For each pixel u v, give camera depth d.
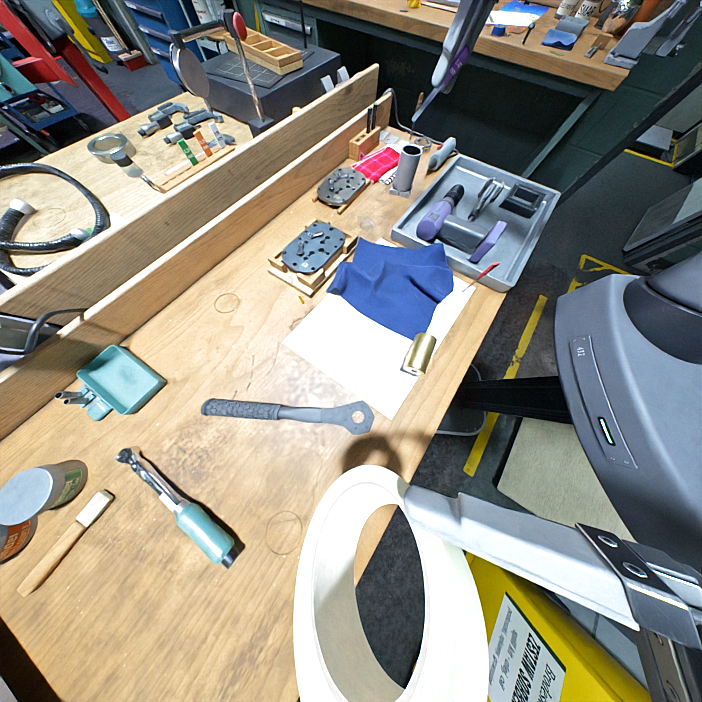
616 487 0.238
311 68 0.498
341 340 0.359
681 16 0.812
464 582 0.083
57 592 0.239
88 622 0.231
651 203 1.813
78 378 0.327
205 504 0.273
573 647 0.521
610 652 0.685
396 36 0.918
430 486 1.006
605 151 1.180
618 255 1.582
